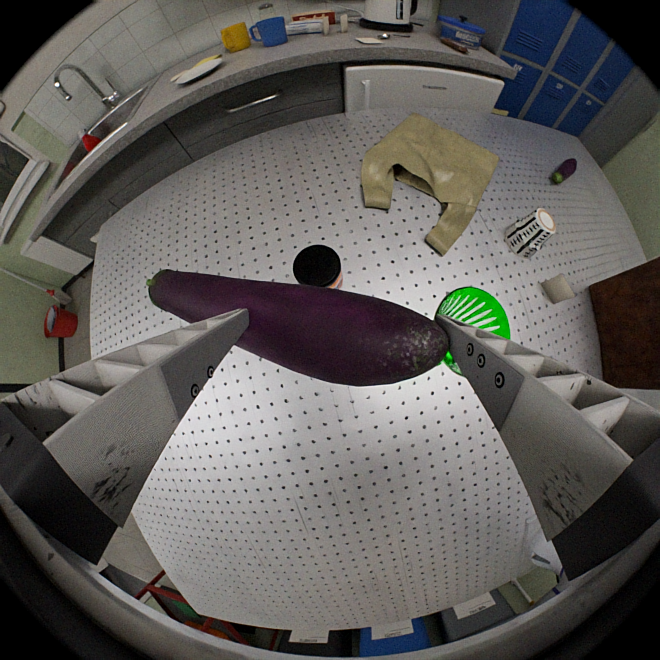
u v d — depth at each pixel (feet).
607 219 1.130
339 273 1.005
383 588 1.003
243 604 1.036
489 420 1.104
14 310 2.473
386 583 1.009
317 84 1.349
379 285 1.240
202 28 0.883
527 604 1.389
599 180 1.176
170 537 1.154
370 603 0.985
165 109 1.033
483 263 1.205
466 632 1.146
